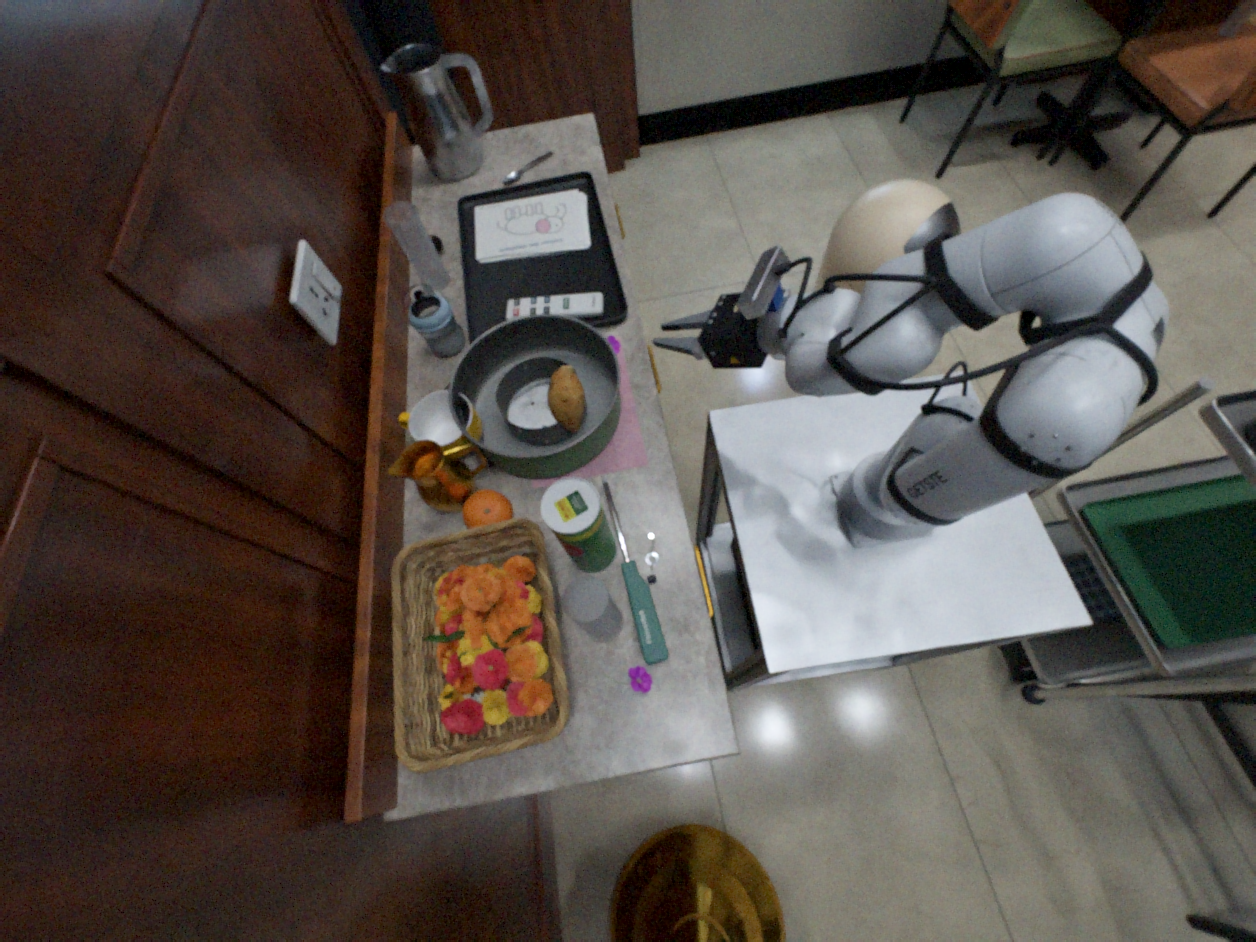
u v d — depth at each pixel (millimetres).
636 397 831
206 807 419
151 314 455
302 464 609
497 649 626
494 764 623
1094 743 1341
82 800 335
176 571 432
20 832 301
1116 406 366
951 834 1283
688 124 2562
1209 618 988
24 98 372
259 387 567
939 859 1264
